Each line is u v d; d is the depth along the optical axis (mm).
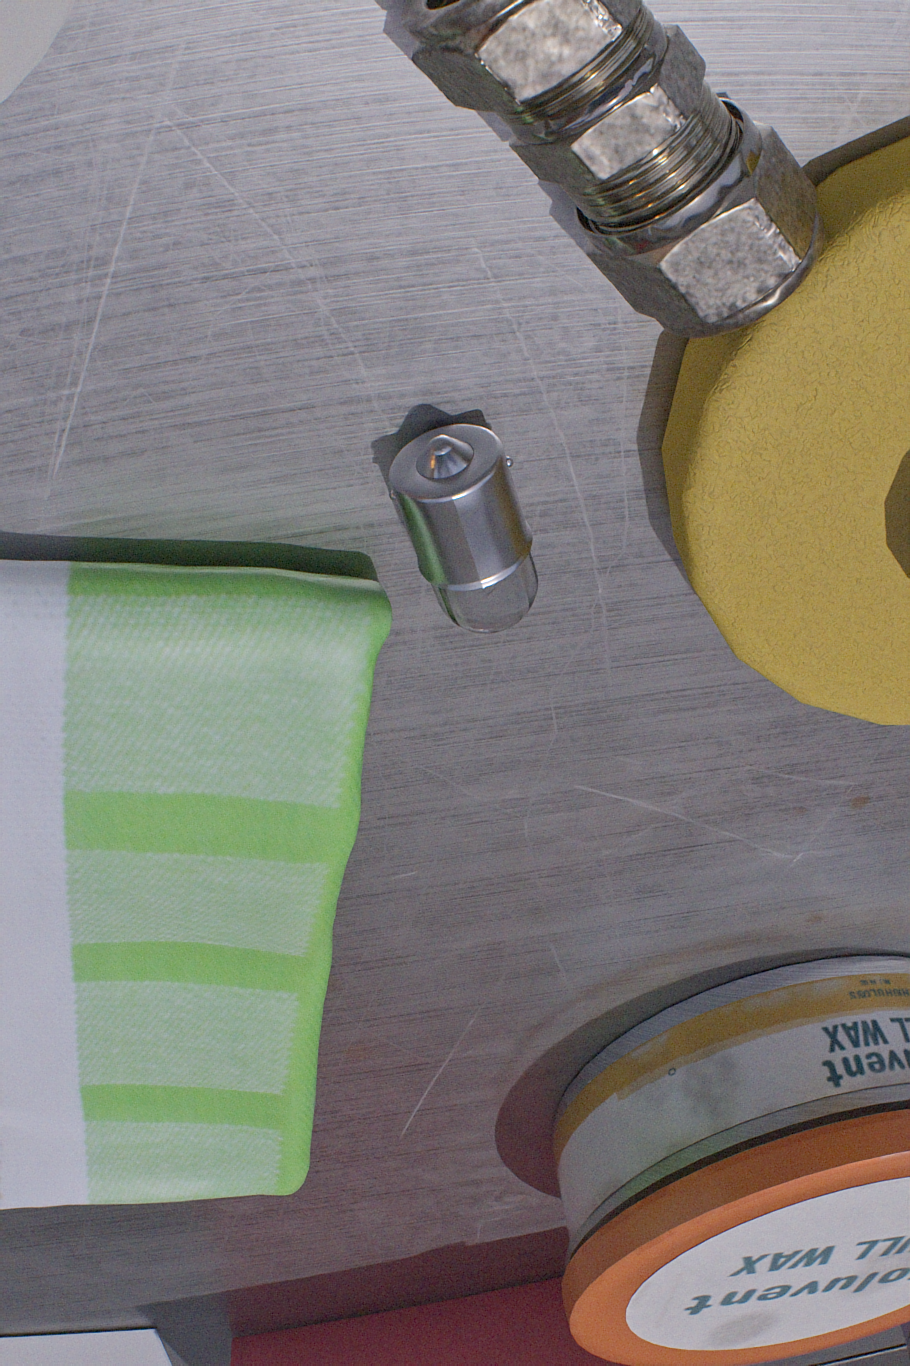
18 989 241
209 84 138
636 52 127
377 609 191
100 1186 283
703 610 220
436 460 175
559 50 122
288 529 193
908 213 150
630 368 182
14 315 156
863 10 144
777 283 148
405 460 179
